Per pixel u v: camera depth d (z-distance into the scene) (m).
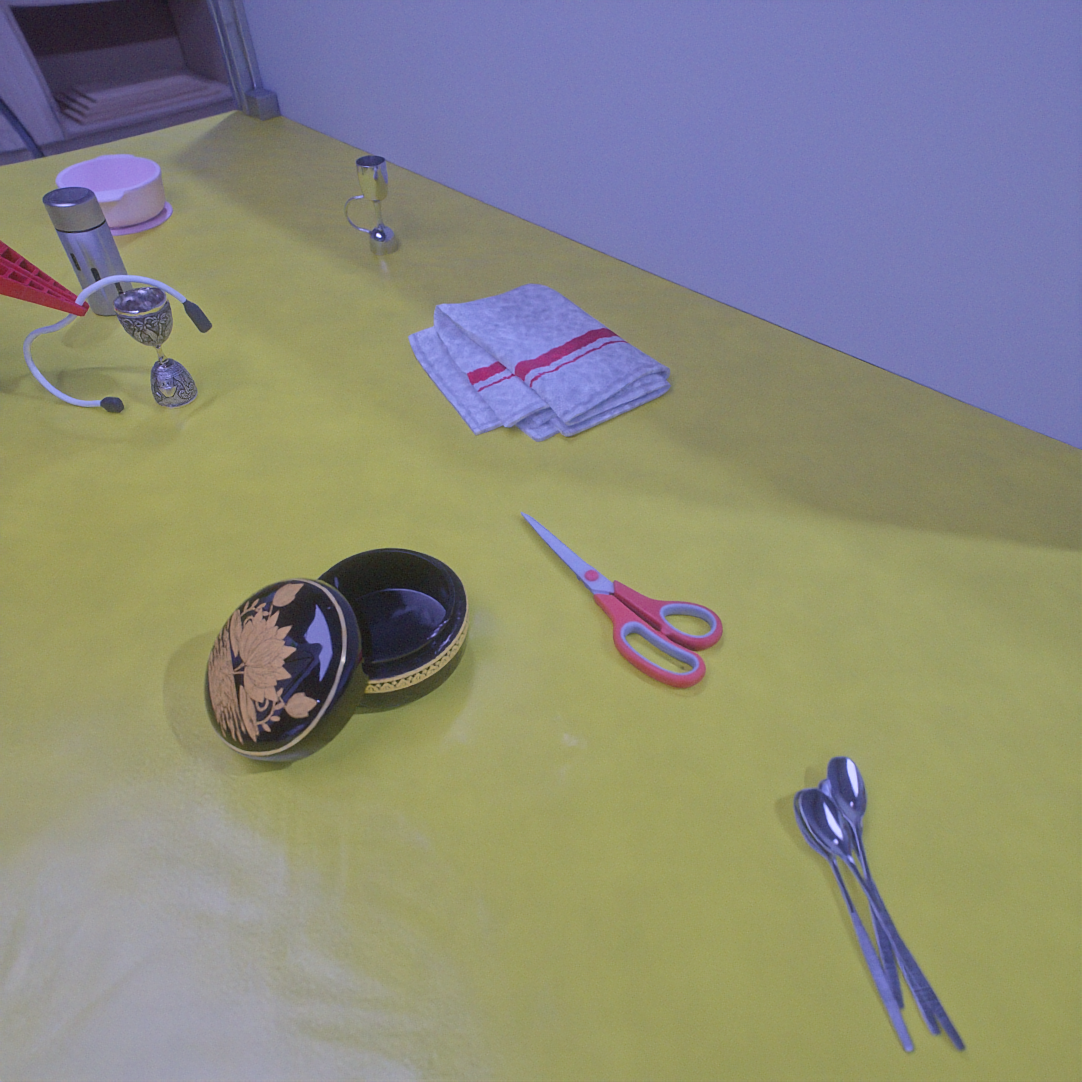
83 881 0.491
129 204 1.088
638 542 0.683
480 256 1.054
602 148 0.975
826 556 0.669
